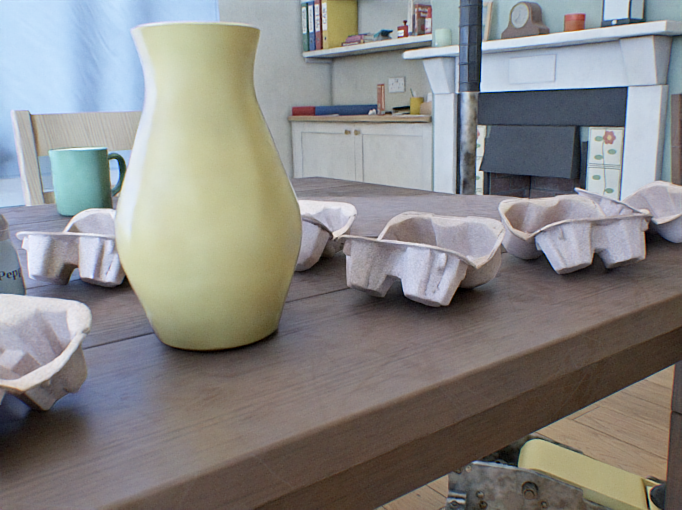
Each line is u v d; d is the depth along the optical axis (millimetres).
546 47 2720
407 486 449
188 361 385
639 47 2318
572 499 1311
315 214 644
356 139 3919
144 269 373
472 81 1258
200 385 352
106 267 526
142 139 376
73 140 1223
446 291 448
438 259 447
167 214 360
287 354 392
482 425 486
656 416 1870
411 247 453
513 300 485
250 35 377
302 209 653
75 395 344
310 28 4290
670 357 646
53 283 559
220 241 361
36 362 344
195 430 303
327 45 4170
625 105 2495
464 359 377
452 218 532
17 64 1335
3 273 468
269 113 4364
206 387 349
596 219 525
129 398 338
